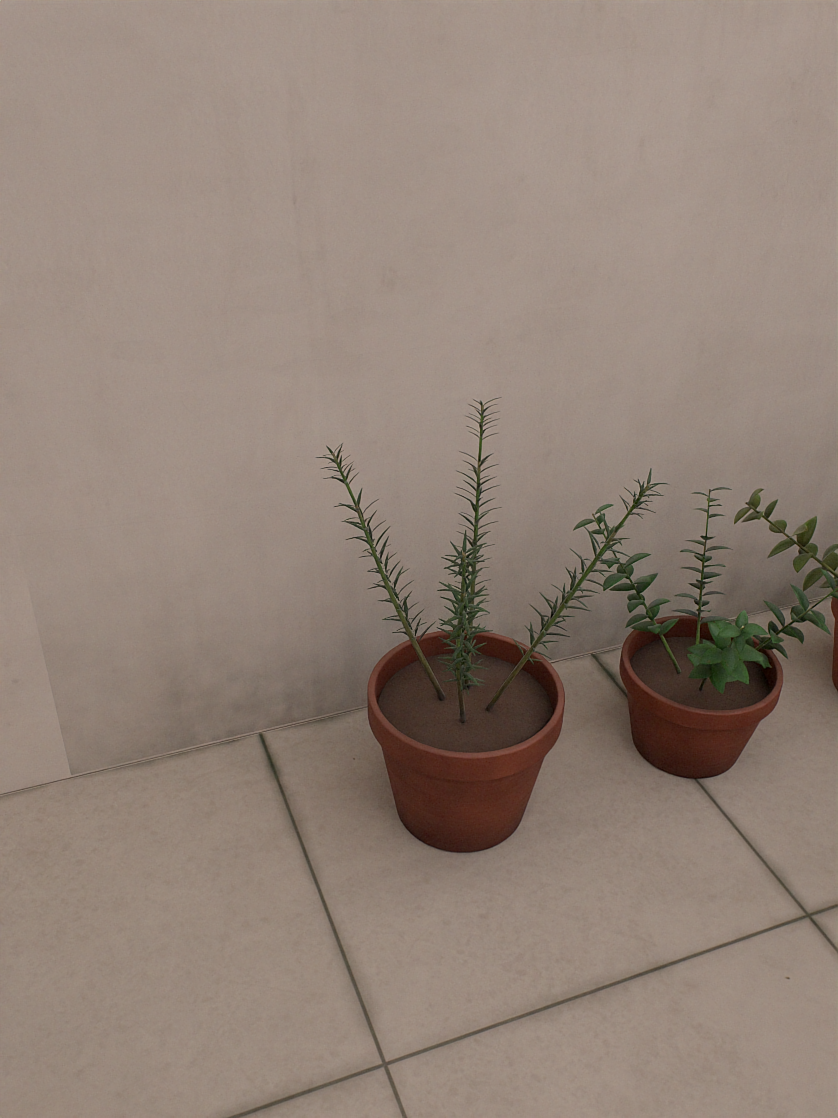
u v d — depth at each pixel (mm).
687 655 1018
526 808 1044
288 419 947
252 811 1035
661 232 985
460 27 823
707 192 981
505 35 838
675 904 951
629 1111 792
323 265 883
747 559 1267
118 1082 804
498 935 920
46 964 888
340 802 1047
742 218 1010
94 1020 846
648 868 984
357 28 796
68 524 923
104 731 1054
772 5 907
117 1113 784
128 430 897
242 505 976
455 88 846
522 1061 823
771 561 1284
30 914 930
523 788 958
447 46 827
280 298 885
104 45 741
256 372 912
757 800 1059
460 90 848
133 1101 792
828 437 1208
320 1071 814
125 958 894
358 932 920
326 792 1058
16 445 869
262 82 791
